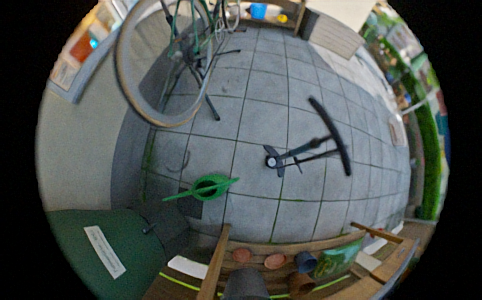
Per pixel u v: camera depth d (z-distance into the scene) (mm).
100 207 366
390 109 1043
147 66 656
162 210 651
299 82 1031
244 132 930
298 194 839
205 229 792
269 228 793
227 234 629
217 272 288
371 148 900
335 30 780
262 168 880
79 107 181
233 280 406
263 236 780
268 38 1200
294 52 1139
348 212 784
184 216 810
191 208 823
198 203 830
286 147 907
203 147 911
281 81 1028
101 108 368
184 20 726
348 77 1096
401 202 691
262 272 512
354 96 1028
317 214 801
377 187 808
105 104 393
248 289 315
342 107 986
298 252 537
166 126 391
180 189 850
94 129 345
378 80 1190
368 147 902
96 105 318
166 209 689
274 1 836
